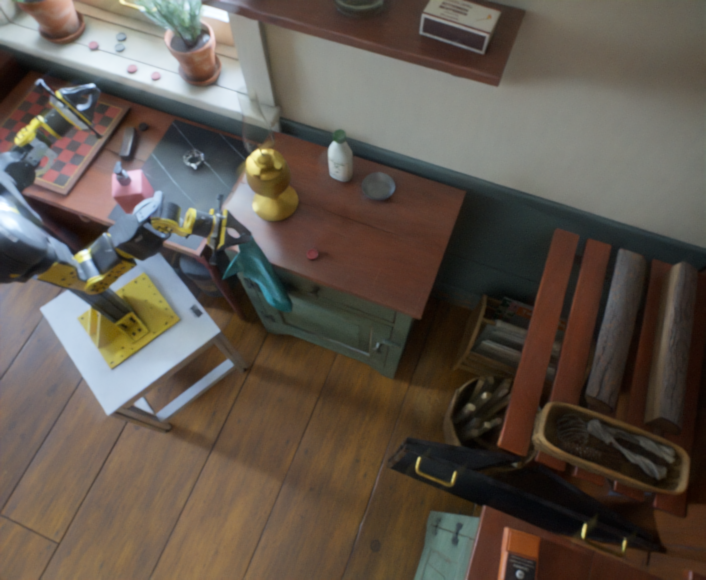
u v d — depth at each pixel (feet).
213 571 5.550
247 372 6.451
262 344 6.617
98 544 5.664
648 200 3.851
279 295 4.446
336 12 2.894
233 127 5.097
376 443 6.088
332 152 4.165
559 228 4.551
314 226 4.288
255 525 5.733
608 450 3.370
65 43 4.802
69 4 4.607
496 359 5.770
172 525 5.740
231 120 5.001
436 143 4.186
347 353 6.090
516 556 3.020
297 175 4.503
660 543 3.584
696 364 3.783
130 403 4.872
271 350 6.565
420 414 6.222
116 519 5.766
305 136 4.746
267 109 4.466
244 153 4.926
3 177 3.084
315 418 6.212
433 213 4.333
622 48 2.893
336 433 6.138
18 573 5.553
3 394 6.357
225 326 6.703
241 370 6.315
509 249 5.161
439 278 6.345
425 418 6.202
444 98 3.722
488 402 5.779
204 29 4.389
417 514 5.768
